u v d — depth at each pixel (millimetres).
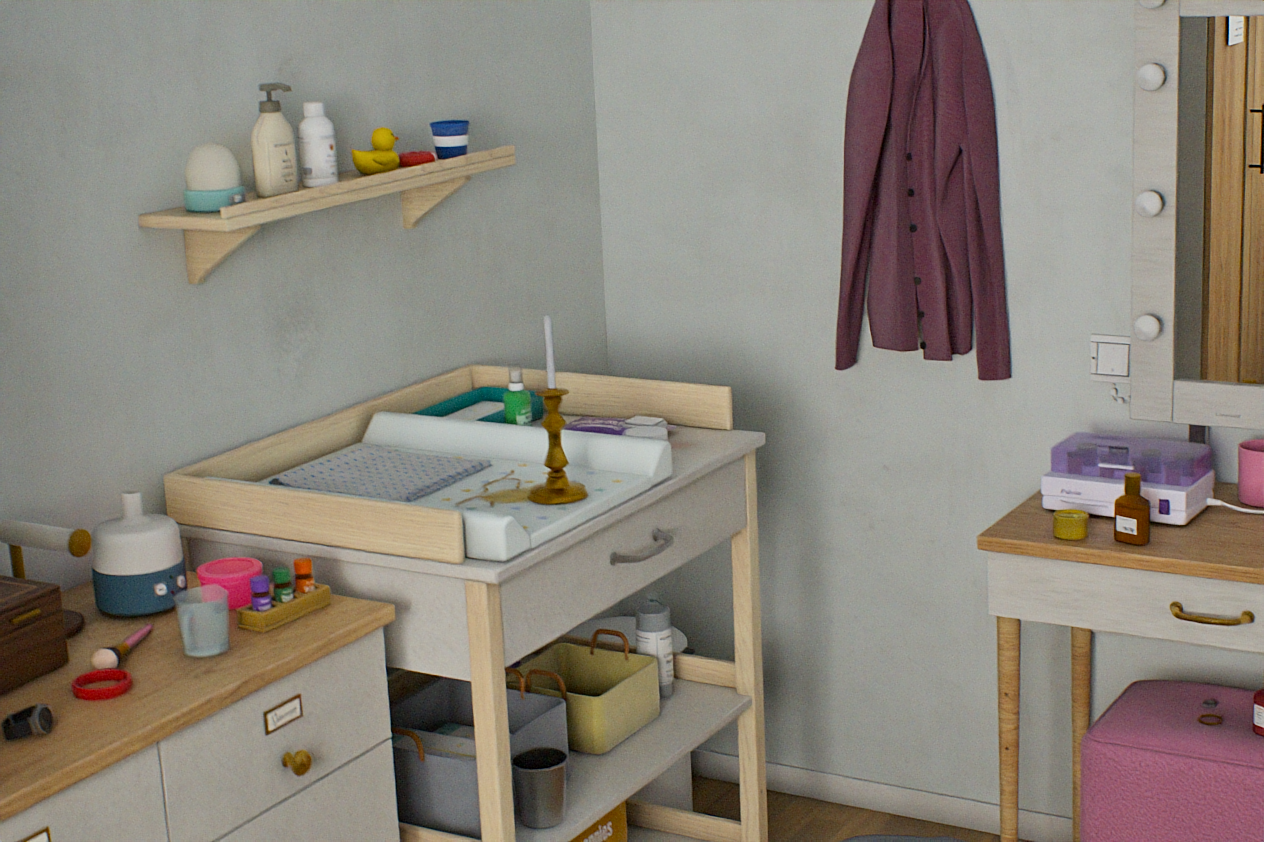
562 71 3988
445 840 2983
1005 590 3383
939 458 3895
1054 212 3670
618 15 4027
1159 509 3366
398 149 3567
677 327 4121
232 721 2581
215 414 3226
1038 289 3718
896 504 3963
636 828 3780
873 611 4043
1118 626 3297
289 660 2644
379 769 2853
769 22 3867
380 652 2832
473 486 3155
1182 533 3332
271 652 2663
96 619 2822
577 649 3569
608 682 3551
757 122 3927
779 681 4191
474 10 3724
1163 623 3257
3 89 2808
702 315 4086
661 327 4140
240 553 3062
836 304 3931
